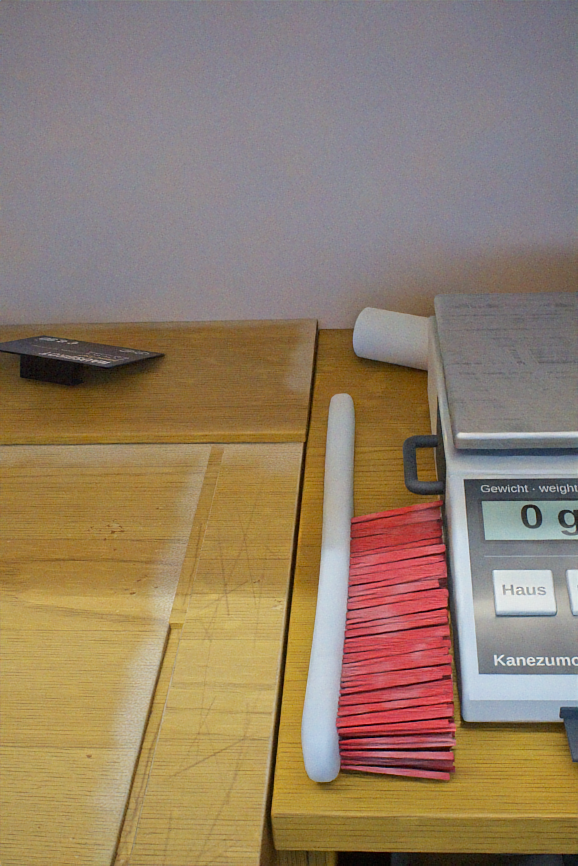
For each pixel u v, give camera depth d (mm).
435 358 623
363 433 676
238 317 819
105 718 468
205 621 523
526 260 783
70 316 828
